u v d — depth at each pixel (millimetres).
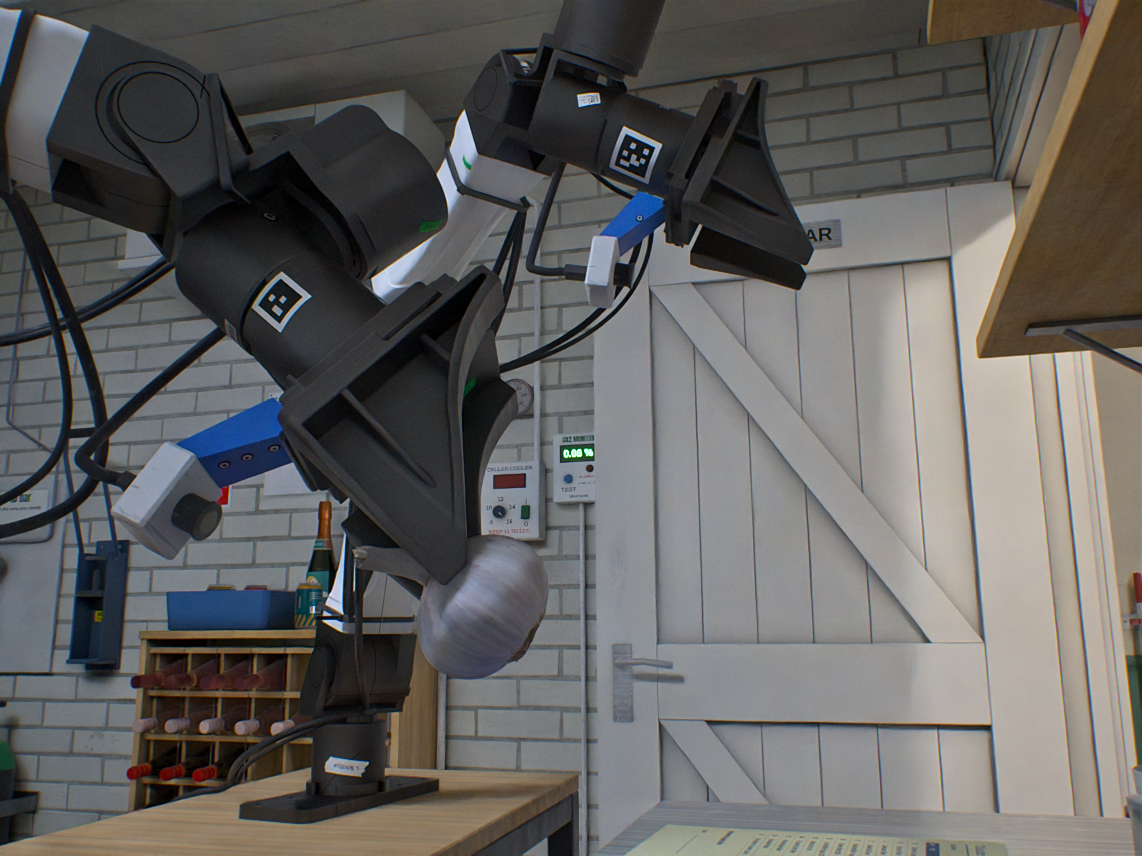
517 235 811
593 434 2593
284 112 2751
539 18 2475
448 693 2620
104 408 478
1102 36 456
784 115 2662
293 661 2524
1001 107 2349
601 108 669
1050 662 2012
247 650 2529
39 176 446
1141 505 3860
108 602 2877
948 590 2111
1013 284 775
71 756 2905
